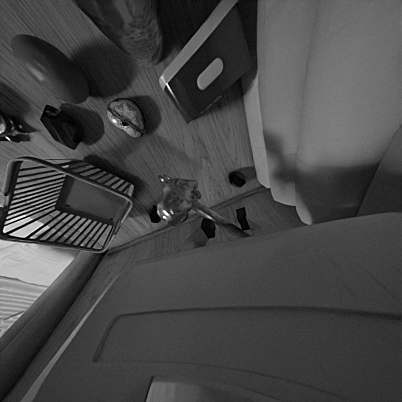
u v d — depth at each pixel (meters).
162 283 0.087
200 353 0.056
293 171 0.193
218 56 0.153
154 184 0.309
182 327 0.065
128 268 0.116
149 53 0.165
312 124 0.122
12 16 0.181
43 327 0.267
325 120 0.114
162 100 0.230
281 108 0.155
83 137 0.241
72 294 0.307
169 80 0.157
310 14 0.116
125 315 0.084
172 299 0.076
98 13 0.106
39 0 0.178
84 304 0.288
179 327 0.066
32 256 1.051
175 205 0.110
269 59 0.145
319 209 0.163
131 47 0.146
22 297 1.340
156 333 0.069
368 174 0.119
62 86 0.175
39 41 0.163
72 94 0.183
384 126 0.100
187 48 0.146
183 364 0.054
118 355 0.070
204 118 0.255
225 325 0.058
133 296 0.090
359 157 0.114
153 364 0.058
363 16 0.086
